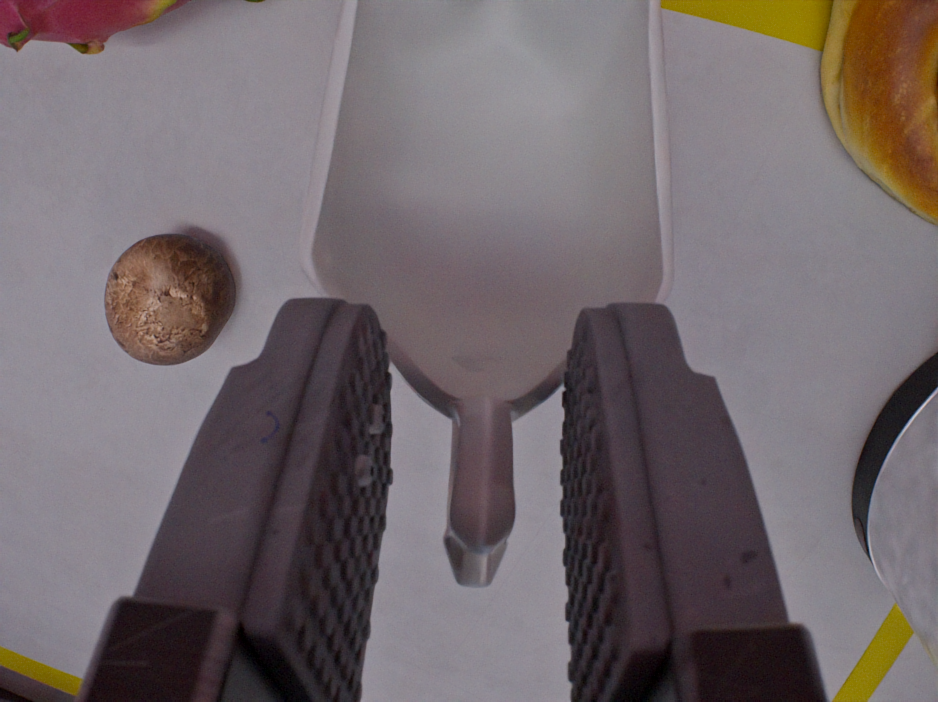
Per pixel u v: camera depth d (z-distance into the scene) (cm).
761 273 22.0
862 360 22.6
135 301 21.4
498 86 13.4
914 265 21.1
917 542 19.0
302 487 5.8
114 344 26.1
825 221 21.1
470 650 29.6
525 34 13.0
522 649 29.2
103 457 28.3
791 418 23.7
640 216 11.2
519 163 13.5
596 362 7.0
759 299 22.3
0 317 26.4
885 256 21.2
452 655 29.9
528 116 13.5
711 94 20.1
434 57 13.1
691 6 19.2
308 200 10.0
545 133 13.5
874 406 23.1
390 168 13.2
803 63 19.3
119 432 27.7
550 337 12.6
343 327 7.5
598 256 13.0
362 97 11.8
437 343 12.8
